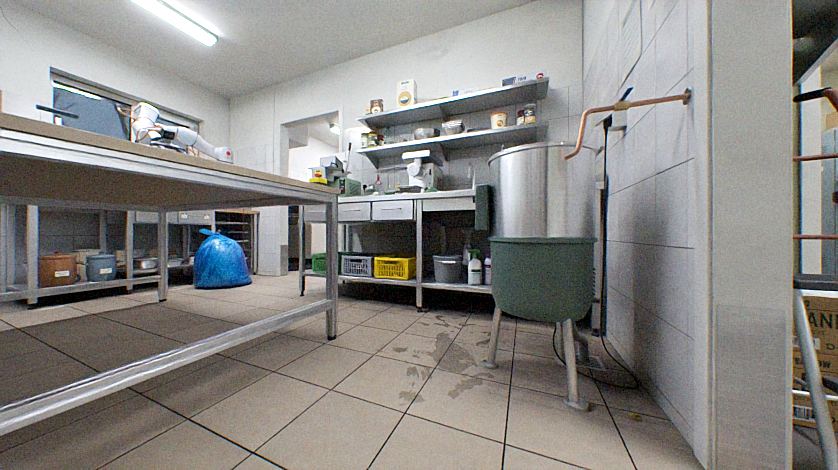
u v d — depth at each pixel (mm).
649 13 967
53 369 1098
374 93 2888
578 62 2114
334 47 2812
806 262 1101
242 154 3782
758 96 604
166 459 669
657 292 907
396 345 1359
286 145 3548
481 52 2423
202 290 2605
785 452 584
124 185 1172
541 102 2218
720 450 626
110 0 2227
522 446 719
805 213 1102
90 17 2403
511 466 657
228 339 922
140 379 710
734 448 616
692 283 716
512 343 1388
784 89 587
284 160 3519
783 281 587
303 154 5233
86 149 622
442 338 1451
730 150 622
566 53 2148
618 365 1159
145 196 1540
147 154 717
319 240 4809
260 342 1387
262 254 3601
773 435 591
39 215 2363
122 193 1420
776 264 591
